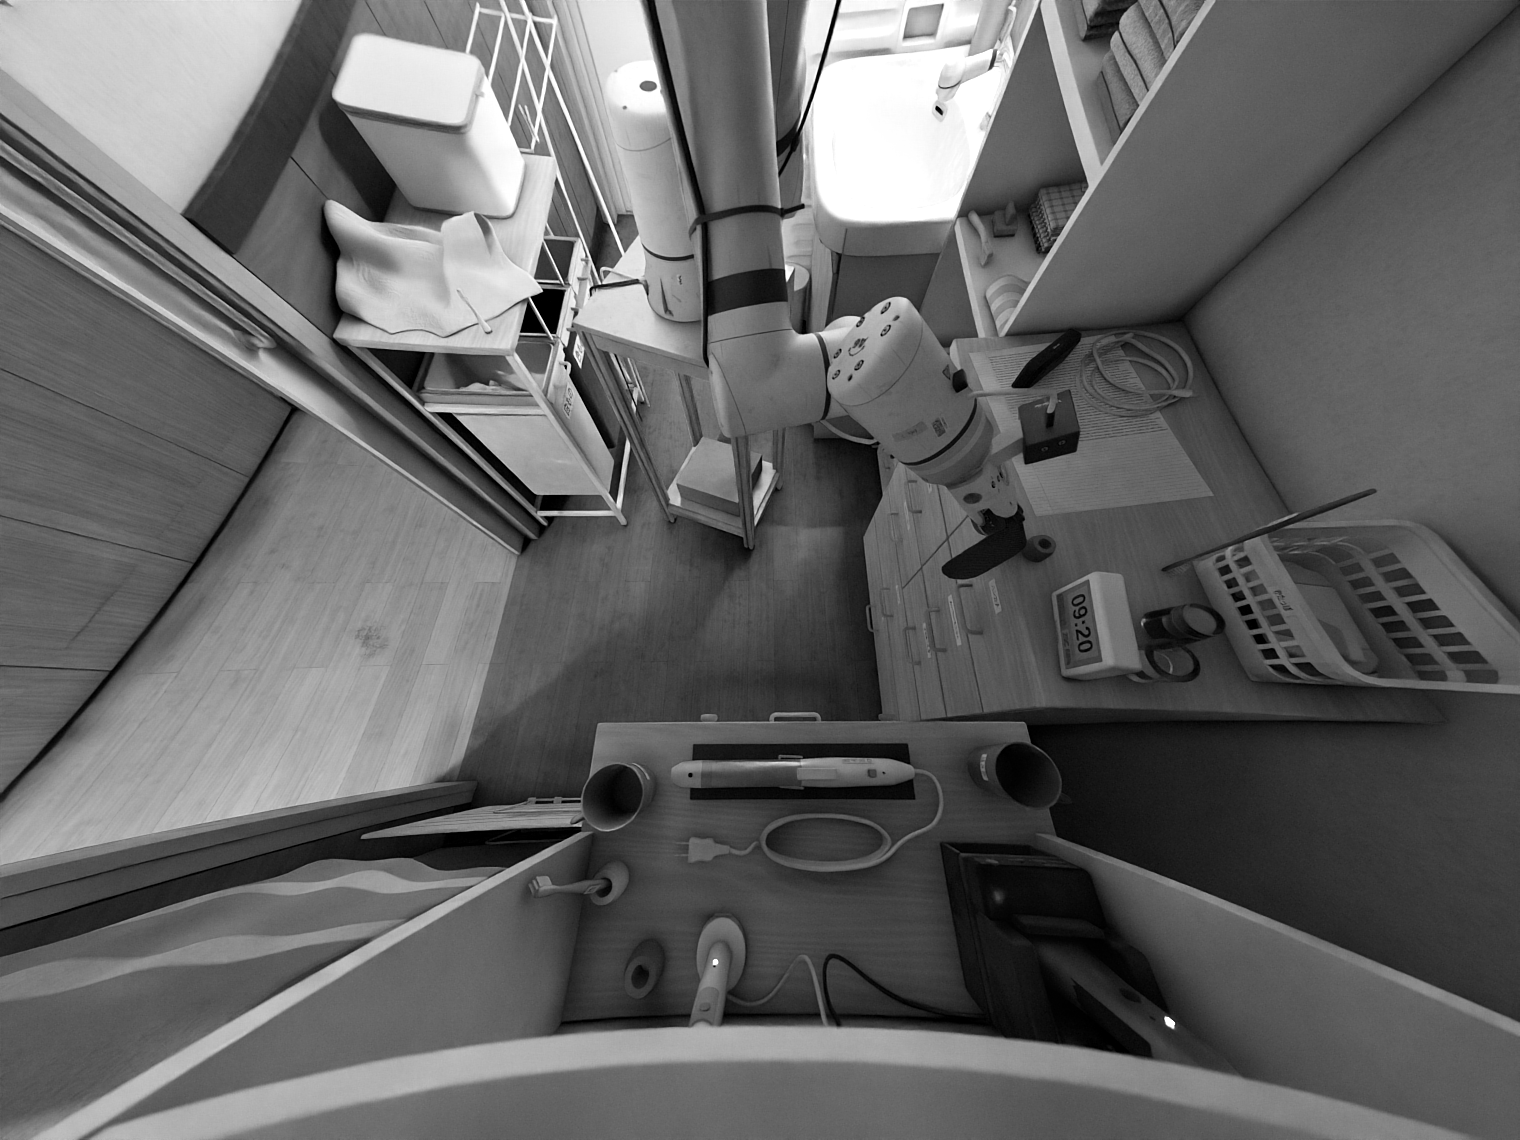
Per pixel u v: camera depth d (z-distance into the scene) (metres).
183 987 0.408
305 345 0.934
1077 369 0.814
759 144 0.361
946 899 0.504
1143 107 0.608
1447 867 0.593
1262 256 0.755
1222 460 0.728
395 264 1.015
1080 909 0.421
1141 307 0.831
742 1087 0.161
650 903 0.503
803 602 1.619
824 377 0.459
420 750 1.426
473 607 1.620
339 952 0.414
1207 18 0.557
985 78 1.362
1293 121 0.640
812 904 0.502
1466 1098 0.257
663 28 0.336
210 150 0.867
